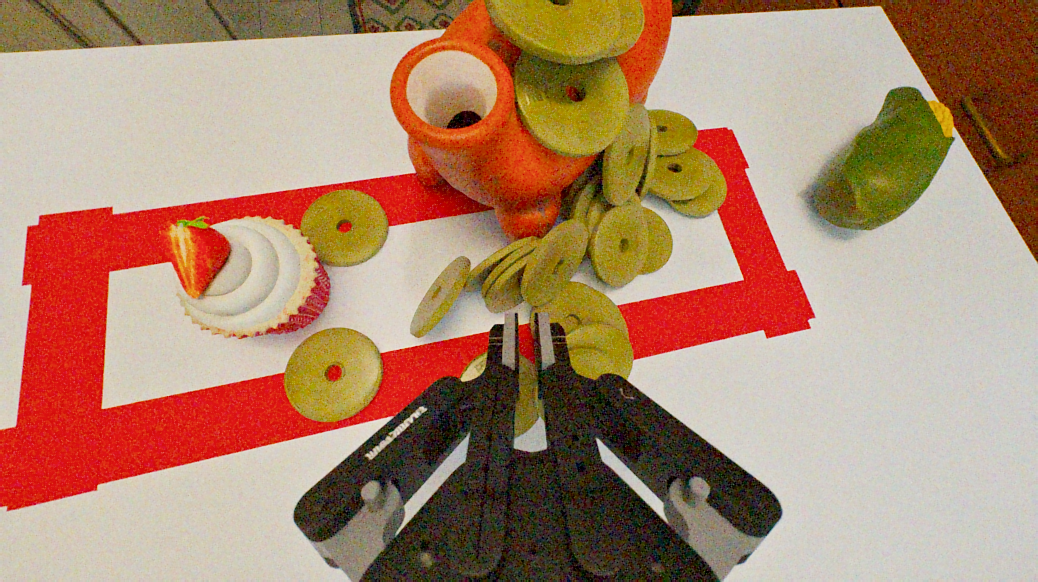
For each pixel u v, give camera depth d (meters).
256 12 1.181
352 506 0.090
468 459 0.092
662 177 0.250
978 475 0.238
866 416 0.239
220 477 0.186
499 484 0.086
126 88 0.237
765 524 0.081
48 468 0.178
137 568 0.172
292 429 0.196
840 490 0.224
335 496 0.089
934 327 0.265
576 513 0.077
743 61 0.315
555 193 0.186
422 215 0.239
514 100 0.144
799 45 0.330
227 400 0.195
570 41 0.124
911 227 0.288
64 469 0.178
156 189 0.222
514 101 0.144
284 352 0.206
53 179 0.216
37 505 0.174
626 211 0.218
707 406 0.228
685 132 0.262
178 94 0.241
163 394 0.193
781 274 0.260
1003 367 0.263
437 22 1.259
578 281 0.240
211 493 0.183
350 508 0.089
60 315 0.196
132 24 0.498
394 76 0.127
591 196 0.211
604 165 0.180
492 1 0.121
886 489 0.227
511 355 0.135
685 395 0.228
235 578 0.175
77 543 0.172
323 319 0.213
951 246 0.288
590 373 0.201
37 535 0.171
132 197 0.219
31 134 0.221
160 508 0.179
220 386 0.197
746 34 0.325
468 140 0.125
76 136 0.225
